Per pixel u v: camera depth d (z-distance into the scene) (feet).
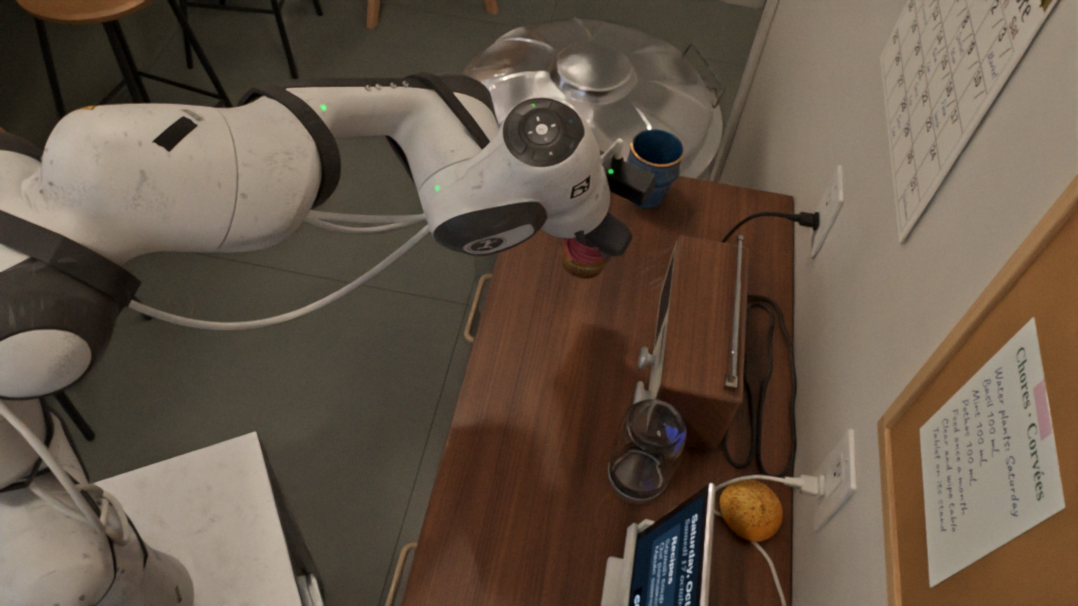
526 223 2.563
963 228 2.290
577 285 3.967
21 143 2.036
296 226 2.170
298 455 6.259
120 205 1.833
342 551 5.854
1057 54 1.945
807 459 3.333
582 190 2.576
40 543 2.404
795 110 4.829
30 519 2.434
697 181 4.429
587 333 3.808
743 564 3.217
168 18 9.010
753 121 6.289
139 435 6.267
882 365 2.709
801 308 3.870
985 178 2.210
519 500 3.313
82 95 7.812
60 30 7.332
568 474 3.393
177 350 6.725
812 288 3.743
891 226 2.868
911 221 2.627
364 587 5.717
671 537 2.854
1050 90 1.948
